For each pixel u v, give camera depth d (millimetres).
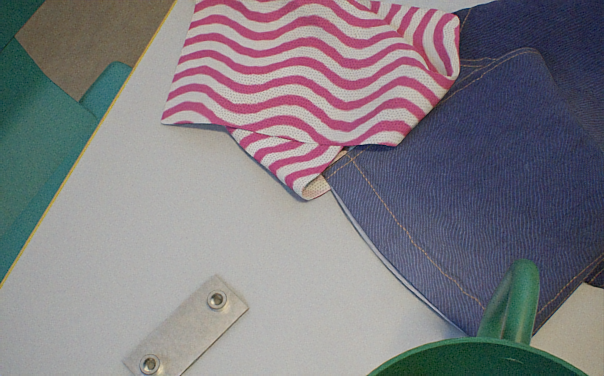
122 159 501
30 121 805
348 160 486
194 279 466
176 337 449
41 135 810
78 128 829
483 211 454
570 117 446
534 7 513
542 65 483
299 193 473
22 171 800
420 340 446
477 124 472
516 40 513
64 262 474
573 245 446
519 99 468
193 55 528
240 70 509
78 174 498
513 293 316
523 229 449
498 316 379
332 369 442
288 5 521
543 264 454
